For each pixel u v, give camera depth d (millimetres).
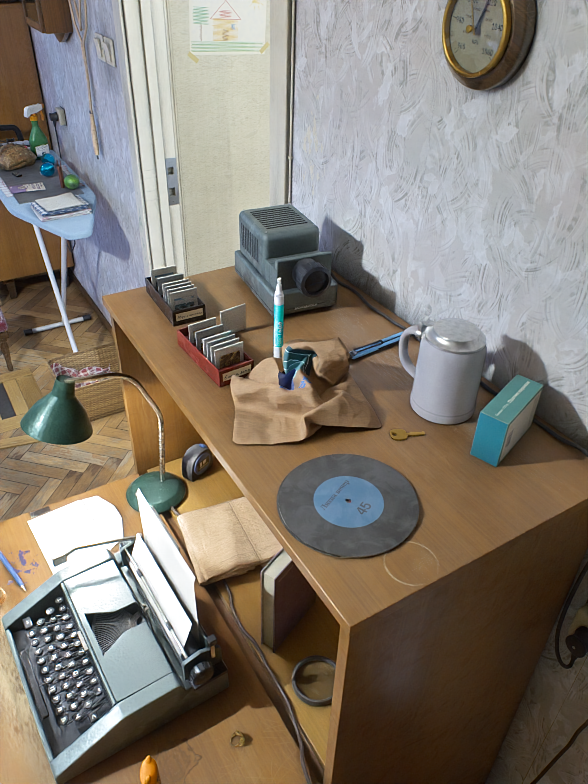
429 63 972
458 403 931
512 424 856
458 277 1051
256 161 2635
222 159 2554
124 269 2799
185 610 1040
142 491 1399
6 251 3437
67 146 3032
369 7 1047
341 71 1155
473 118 931
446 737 1095
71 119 2830
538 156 857
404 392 1014
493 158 921
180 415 1459
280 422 937
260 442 905
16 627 1131
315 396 930
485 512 816
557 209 855
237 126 2515
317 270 1104
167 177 2279
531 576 906
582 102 782
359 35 1087
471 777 1333
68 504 1393
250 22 2335
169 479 1431
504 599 898
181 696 1004
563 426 953
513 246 936
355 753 907
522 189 894
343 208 1271
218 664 1034
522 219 909
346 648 726
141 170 2235
